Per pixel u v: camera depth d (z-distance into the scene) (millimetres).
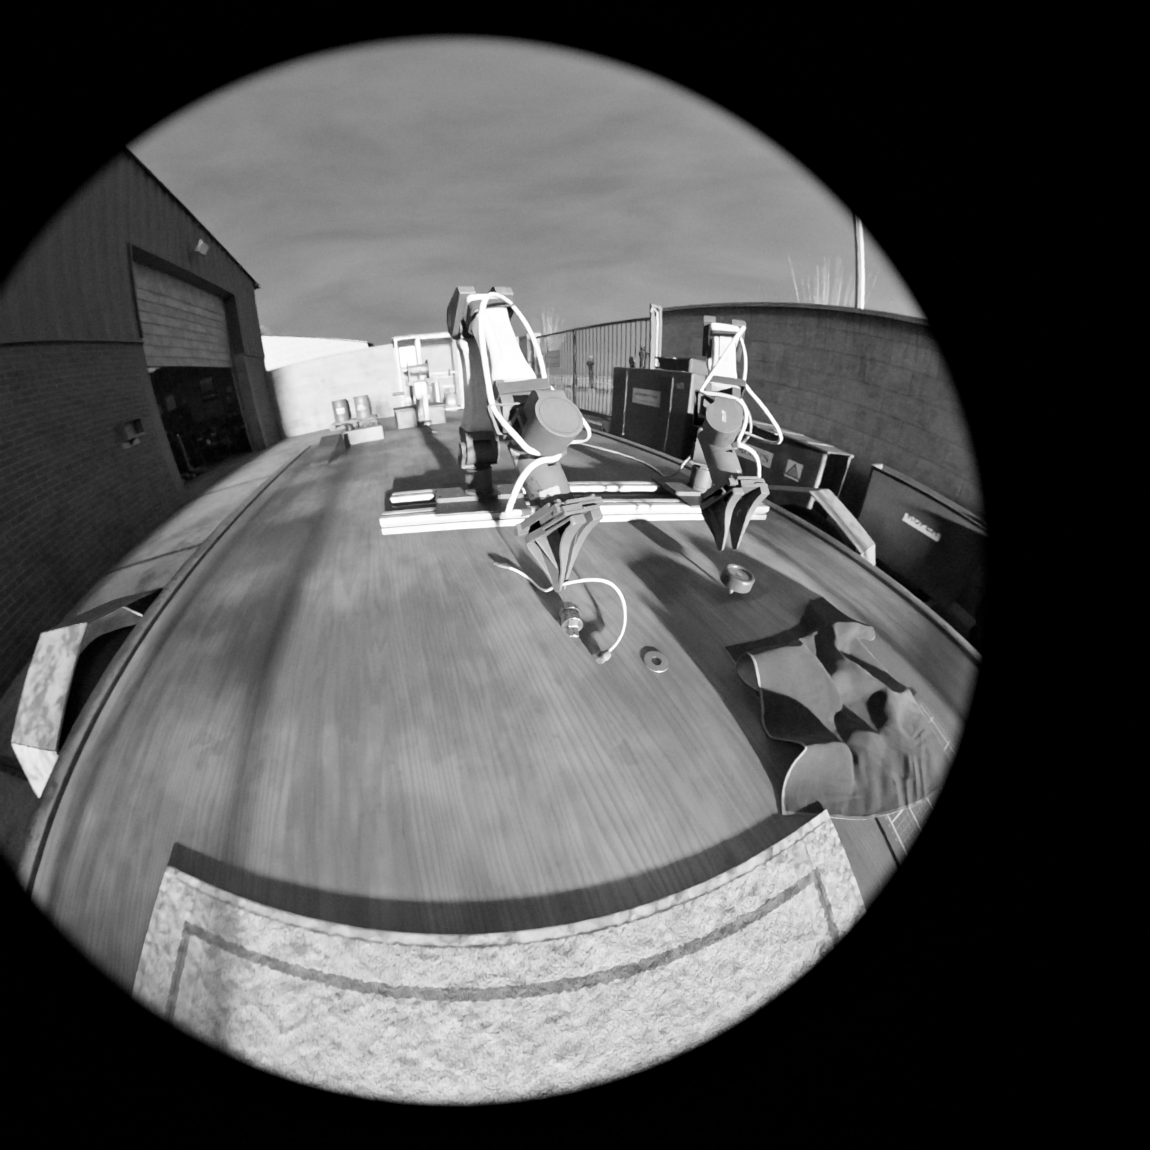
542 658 374
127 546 2295
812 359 1397
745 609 384
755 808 168
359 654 405
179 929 105
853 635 242
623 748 261
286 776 261
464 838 213
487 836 212
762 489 339
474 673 366
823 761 155
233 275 4172
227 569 638
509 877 180
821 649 263
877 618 279
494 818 225
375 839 213
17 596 971
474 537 645
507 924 147
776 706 232
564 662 365
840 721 189
